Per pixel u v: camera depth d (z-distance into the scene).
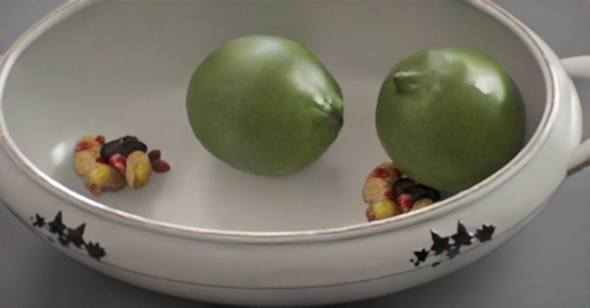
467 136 0.616
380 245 0.583
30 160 0.674
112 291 0.664
